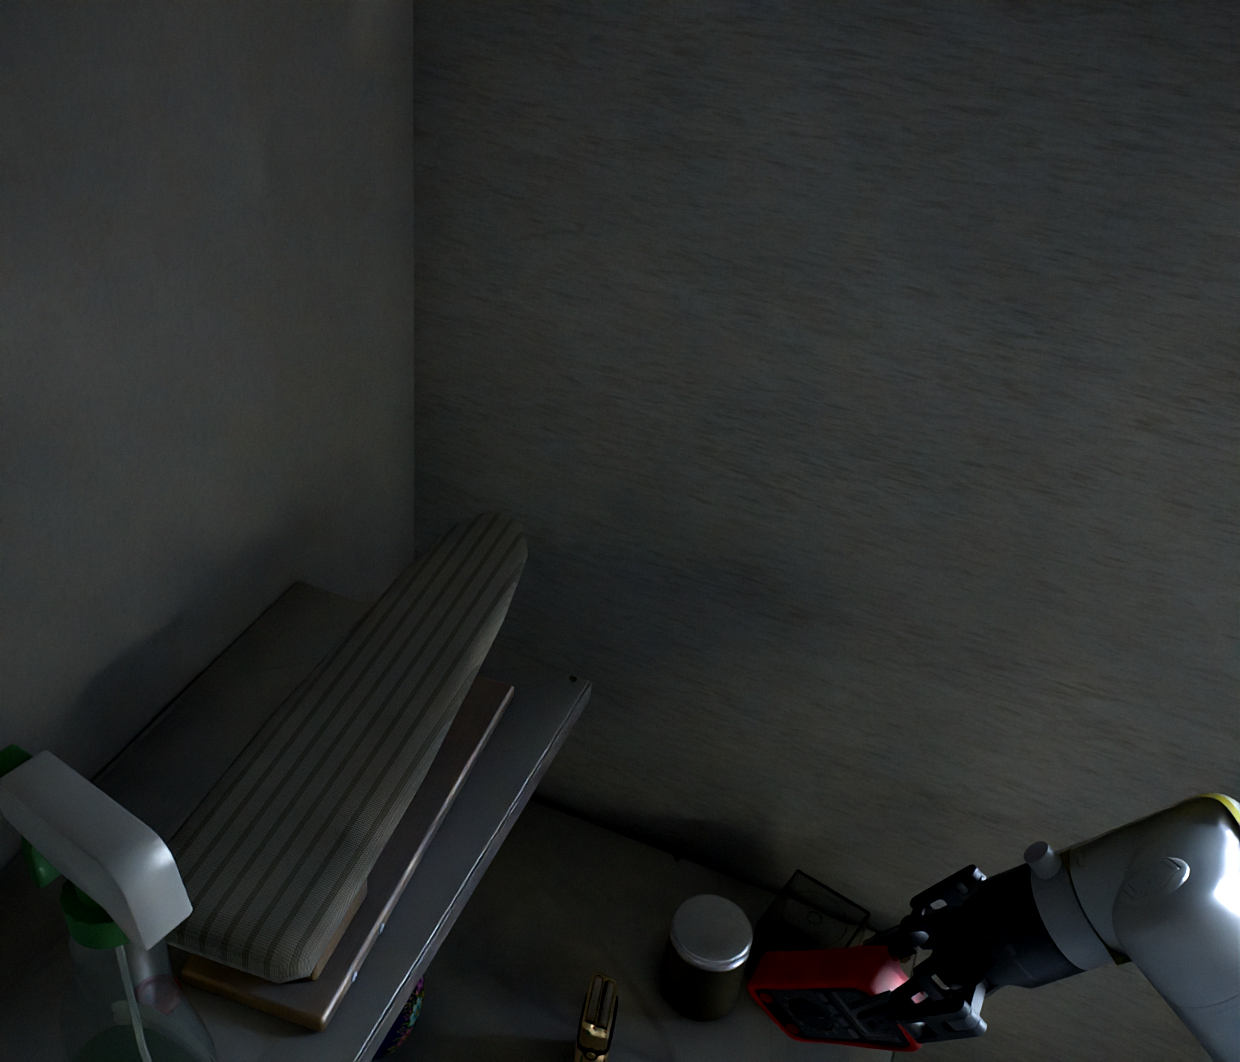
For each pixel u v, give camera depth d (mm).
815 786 1188
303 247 886
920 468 973
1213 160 787
